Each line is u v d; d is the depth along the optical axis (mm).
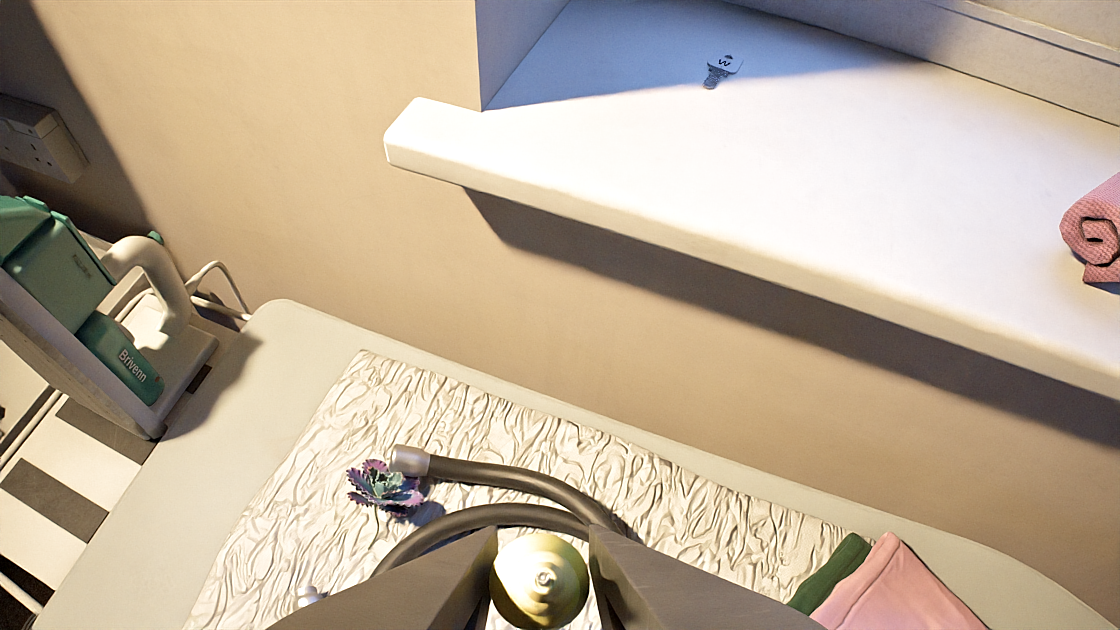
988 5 443
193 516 501
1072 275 365
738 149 415
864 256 366
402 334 718
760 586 485
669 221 380
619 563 109
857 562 481
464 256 562
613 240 477
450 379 584
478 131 417
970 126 447
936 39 477
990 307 348
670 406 625
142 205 728
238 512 506
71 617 446
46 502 513
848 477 605
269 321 615
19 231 398
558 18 501
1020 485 513
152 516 498
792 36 502
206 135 566
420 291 633
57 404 570
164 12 458
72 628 441
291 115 501
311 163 540
